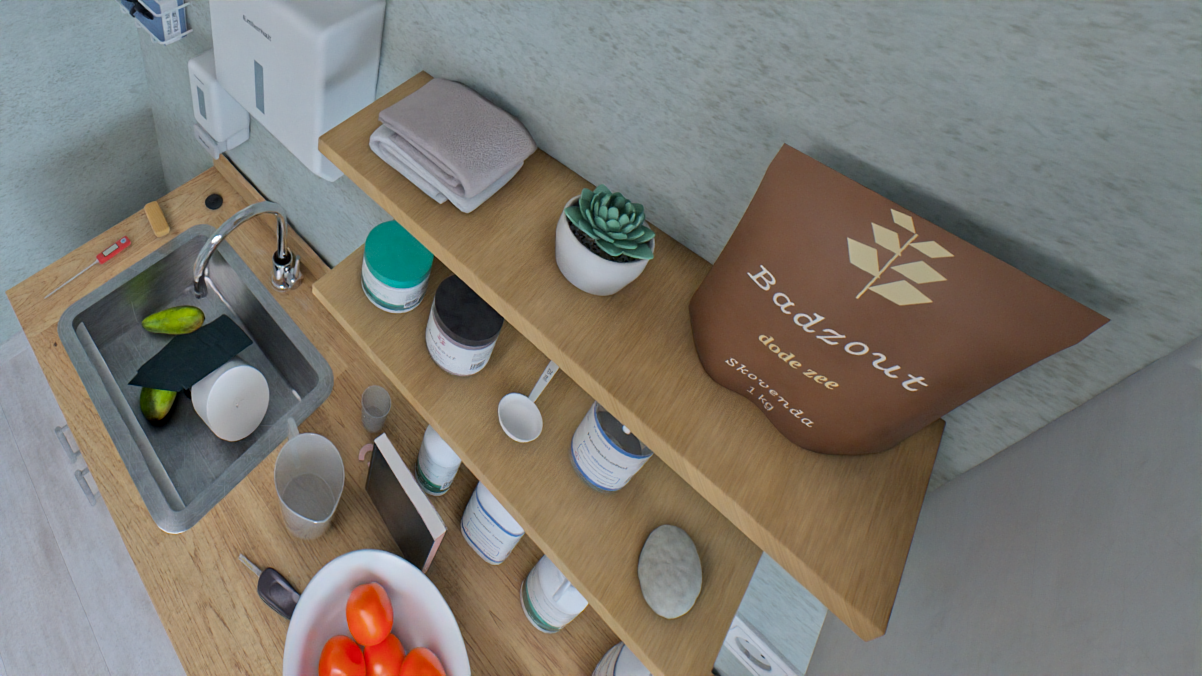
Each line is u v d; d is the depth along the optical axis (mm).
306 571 994
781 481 488
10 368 2076
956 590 444
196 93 1361
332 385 1218
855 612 429
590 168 718
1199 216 374
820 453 504
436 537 868
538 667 910
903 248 428
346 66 887
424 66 879
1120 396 419
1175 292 394
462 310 829
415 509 898
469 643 930
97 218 2080
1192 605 292
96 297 1358
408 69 909
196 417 1313
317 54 840
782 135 541
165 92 1836
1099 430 417
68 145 1850
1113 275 413
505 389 851
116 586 1638
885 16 455
